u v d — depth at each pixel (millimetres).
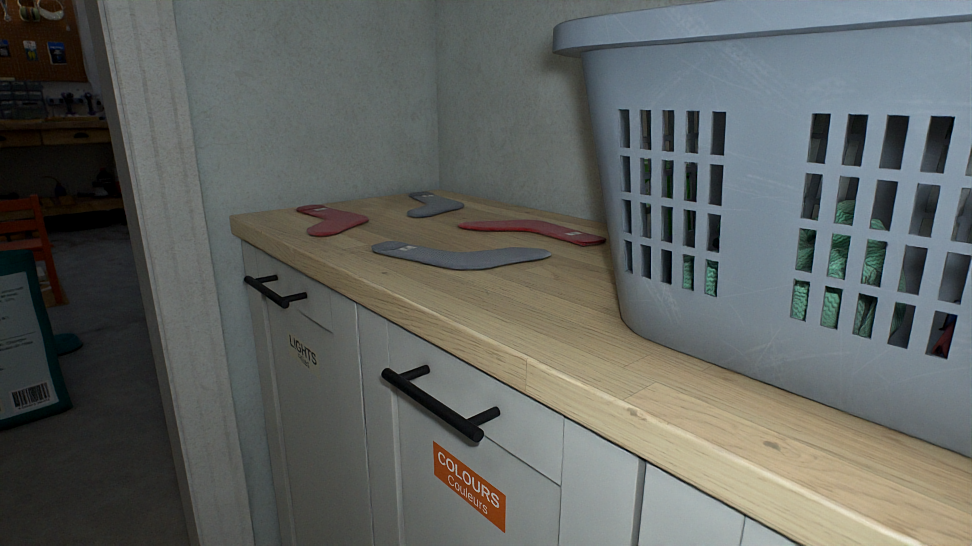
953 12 248
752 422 360
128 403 2123
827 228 338
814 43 310
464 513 610
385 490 737
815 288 355
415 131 1217
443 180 1274
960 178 282
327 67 1061
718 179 640
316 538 1032
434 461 637
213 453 1074
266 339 1000
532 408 475
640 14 362
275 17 982
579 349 463
